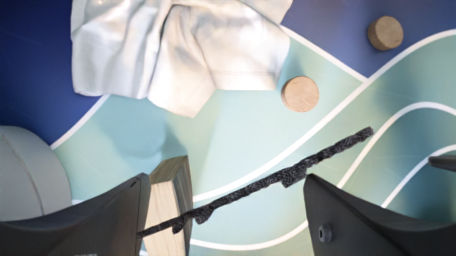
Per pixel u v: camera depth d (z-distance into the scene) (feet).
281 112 1.652
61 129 1.640
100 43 1.565
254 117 1.652
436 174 1.693
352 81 1.647
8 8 1.582
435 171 1.692
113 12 1.527
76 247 0.243
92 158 1.654
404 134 1.672
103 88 1.599
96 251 0.283
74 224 0.249
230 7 1.541
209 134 1.655
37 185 1.267
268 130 1.658
